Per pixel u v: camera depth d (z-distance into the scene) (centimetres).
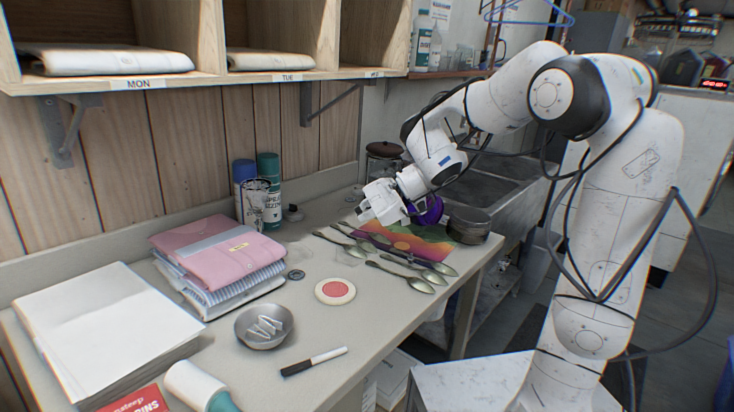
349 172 156.6
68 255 85.7
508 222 162.0
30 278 81.3
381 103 162.5
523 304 236.7
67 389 58.1
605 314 51.3
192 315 81.9
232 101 108.2
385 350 78.7
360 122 155.1
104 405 60.3
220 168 112.0
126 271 86.6
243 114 112.3
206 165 108.2
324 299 88.6
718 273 287.8
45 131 76.7
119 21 80.4
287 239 114.9
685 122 228.3
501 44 239.5
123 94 86.3
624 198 50.6
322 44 88.3
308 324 82.0
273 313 81.6
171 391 61.9
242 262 83.7
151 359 64.4
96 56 55.6
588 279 54.2
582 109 49.2
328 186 149.1
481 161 230.4
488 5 209.5
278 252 90.0
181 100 96.9
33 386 63.2
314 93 131.3
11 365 85.5
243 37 103.5
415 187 96.4
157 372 66.6
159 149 96.5
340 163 154.0
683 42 814.0
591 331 51.6
